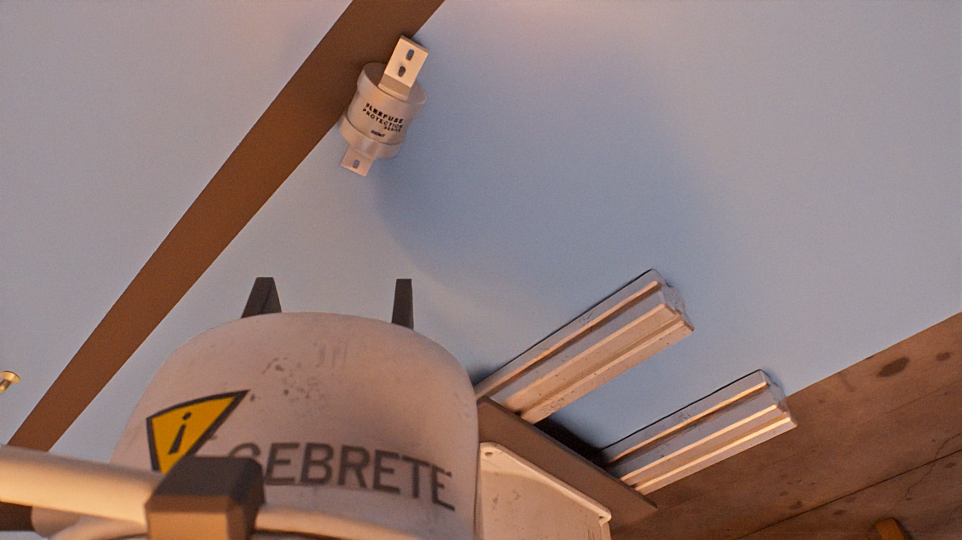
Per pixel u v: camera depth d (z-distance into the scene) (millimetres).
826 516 2083
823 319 347
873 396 1653
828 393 1646
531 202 297
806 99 261
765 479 1931
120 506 70
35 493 68
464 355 370
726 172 285
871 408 1687
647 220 303
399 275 329
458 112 267
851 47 246
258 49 250
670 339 315
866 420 1724
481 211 301
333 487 92
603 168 284
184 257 322
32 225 310
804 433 1767
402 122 244
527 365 357
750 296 336
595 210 300
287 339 115
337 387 108
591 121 269
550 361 341
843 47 246
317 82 258
